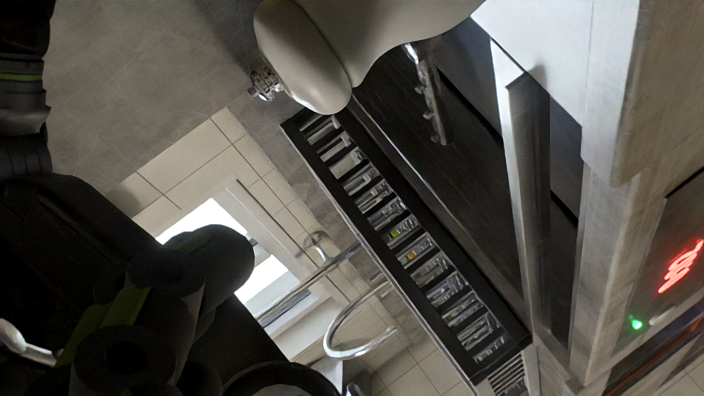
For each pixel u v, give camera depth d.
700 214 0.481
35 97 0.537
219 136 1.312
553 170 0.896
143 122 1.051
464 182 1.009
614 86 0.260
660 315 0.734
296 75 0.299
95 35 0.895
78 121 0.981
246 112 1.269
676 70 0.260
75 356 0.100
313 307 2.354
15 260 1.086
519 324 0.966
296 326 2.363
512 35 0.350
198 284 0.120
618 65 0.248
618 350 0.779
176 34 0.967
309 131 1.155
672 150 0.340
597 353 0.717
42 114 0.554
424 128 1.055
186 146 1.281
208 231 0.133
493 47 0.384
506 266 0.952
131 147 1.075
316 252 1.871
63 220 0.511
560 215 0.961
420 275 2.365
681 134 0.322
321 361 2.452
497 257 0.959
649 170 0.343
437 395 2.863
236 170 1.417
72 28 0.870
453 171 1.019
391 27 0.309
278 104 1.303
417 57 0.749
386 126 1.071
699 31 0.245
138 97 1.011
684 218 0.461
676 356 1.464
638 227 0.416
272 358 0.486
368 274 2.111
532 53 0.342
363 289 2.236
